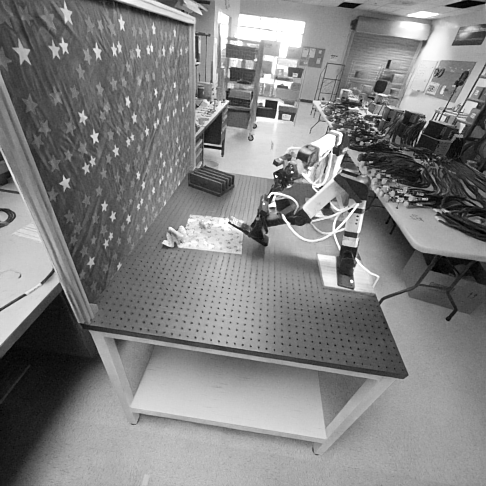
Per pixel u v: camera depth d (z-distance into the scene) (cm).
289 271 111.3
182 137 158.3
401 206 208.3
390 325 206.1
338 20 952.6
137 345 170.8
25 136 53.3
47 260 98.6
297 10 948.8
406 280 247.1
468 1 632.6
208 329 84.7
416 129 392.4
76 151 68.8
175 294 94.8
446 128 332.5
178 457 127.4
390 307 221.5
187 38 141.3
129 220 104.8
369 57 1002.3
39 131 56.5
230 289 99.6
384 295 232.2
